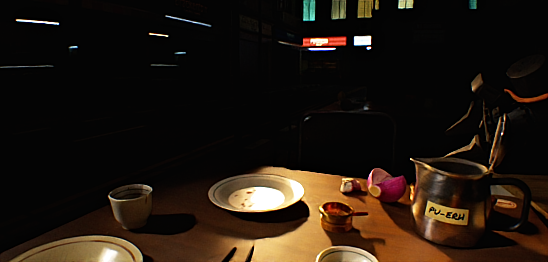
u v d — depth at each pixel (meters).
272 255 0.392
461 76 4.905
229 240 0.427
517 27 4.527
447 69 4.958
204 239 0.428
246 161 3.253
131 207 0.432
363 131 1.168
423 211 0.422
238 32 2.849
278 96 2.413
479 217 0.385
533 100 0.414
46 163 3.038
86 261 0.356
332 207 0.490
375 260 0.345
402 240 0.423
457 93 4.974
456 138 4.386
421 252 0.392
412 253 0.390
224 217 0.495
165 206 0.532
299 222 0.480
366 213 0.465
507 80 4.625
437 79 5.069
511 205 0.516
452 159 0.467
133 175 2.776
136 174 2.811
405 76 5.266
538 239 0.398
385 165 1.134
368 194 0.590
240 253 0.396
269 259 0.383
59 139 4.195
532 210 0.494
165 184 0.637
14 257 0.351
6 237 1.595
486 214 0.390
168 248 0.403
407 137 4.469
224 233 0.446
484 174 0.387
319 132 1.203
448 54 5.021
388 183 0.517
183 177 0.681
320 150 1.205
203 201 0.556
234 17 2.812
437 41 5.003
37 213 1.939
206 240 0.426
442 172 0.402
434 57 5.124
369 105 2.134
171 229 0.454
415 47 5.233
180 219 0.486
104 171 2.866
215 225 0.469
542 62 0.400
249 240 0.427
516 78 0.424
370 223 0.475
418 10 5.086
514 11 4.473
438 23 4.946
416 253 0.390
